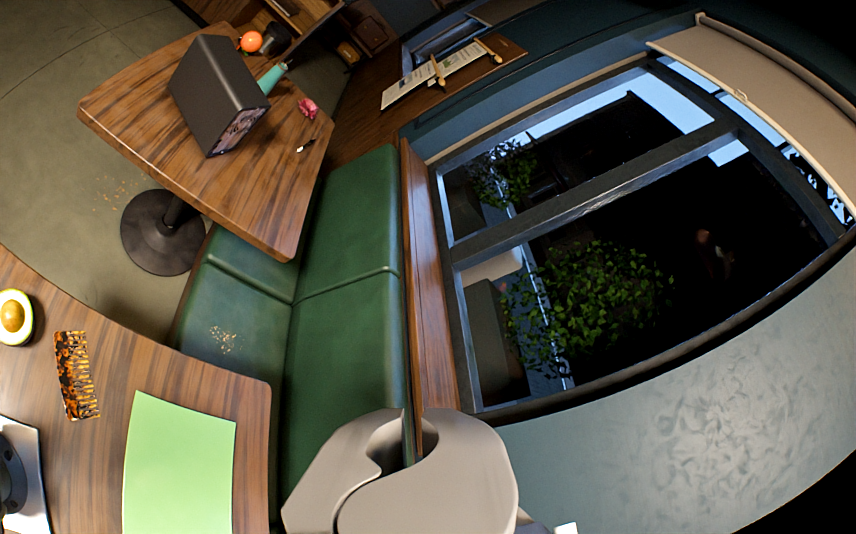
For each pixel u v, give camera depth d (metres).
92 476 0.127
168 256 0.902
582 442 0.435
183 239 0.984
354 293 0.820
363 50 3.078
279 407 0.708
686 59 0.751
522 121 1.222
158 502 0.185
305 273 0.974
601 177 0.856
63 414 0.132
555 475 0.426
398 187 1.124
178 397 0.305
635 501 0.321
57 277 0.450
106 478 0.144
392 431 0.120
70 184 0.540
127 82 0.333
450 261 1.042
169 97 0.438
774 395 0.255
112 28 0.664
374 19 3.029
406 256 0.903
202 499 0.243
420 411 0.618
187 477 0.245
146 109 0.380
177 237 0.953
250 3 1.328
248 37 0.661
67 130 0.514
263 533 0.287
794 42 0.369
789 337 0.275
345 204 1.101
